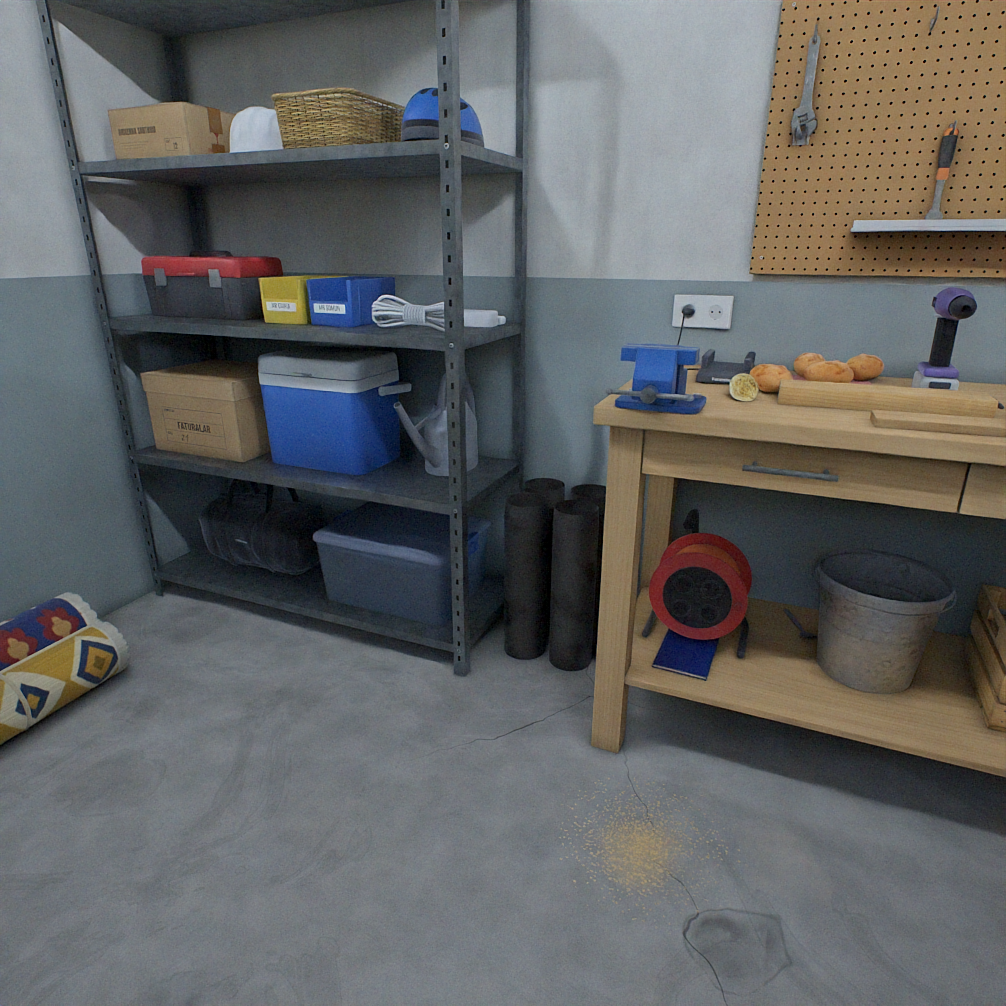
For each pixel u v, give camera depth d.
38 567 2.083
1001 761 1.360
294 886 1.341
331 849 1.424
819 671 1.647
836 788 1.586
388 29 1.937
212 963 1.197
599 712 1.673
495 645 2.151
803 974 1.181
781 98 1.603
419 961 1.201
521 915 1.284
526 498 2.024
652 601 1.737
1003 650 1.422
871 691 1.565
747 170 1.699
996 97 1.452
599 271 1.923
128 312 2.238
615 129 1.788
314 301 1.908
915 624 1.473
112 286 2.174
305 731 1.769
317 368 1.966
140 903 1.306
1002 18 1.409
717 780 1.609
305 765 1.653
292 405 2.048
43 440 2.042
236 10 1.941
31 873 1.368
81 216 2.006
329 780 1.607
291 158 1.673
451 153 1.509
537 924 1.267
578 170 1.857
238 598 2.288
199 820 1.495
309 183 2.196
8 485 1.967
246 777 1.616
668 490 1.927
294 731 1.769
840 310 1.718
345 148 1.608
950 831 1.470
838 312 1.721
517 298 2.021
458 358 1.668
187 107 1.889
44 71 1.898
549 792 1.573
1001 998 1.144
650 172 1.788
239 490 2.746
